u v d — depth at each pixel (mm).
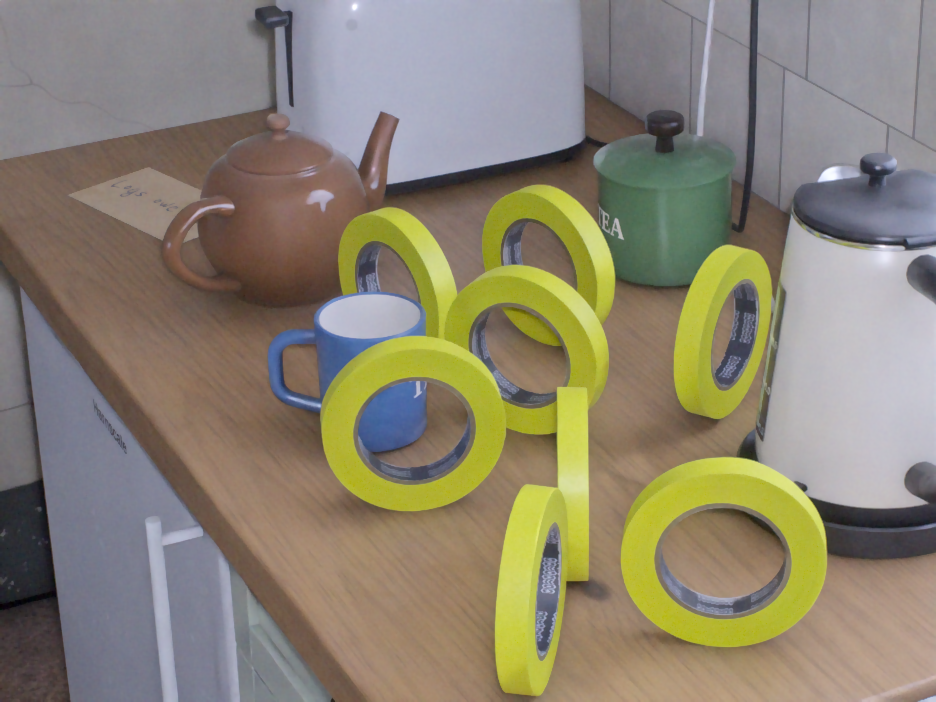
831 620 1487
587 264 1773
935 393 1520
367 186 1963
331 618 1503
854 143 1930
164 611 1833
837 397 1524
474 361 1581
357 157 2072
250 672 1788
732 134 2106
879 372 1510
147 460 1929
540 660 1403
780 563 1548
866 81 1894
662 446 1691
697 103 2150
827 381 1525
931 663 1442
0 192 2138
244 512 1623
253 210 1850
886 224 1487
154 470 1916
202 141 2237
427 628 1490
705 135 2150
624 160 1913
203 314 1902
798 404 1546
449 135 2094
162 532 1937
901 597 1508
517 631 1354
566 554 1463
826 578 1531
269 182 1855
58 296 1939
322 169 1871
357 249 1798
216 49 3015
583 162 2168
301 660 1689
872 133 1903
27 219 2082
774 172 2054
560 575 1447
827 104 1954
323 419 1578
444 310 1741
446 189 2119
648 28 2203
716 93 2115
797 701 1411
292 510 1624
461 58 2069
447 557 1565
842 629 1478
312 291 1891
